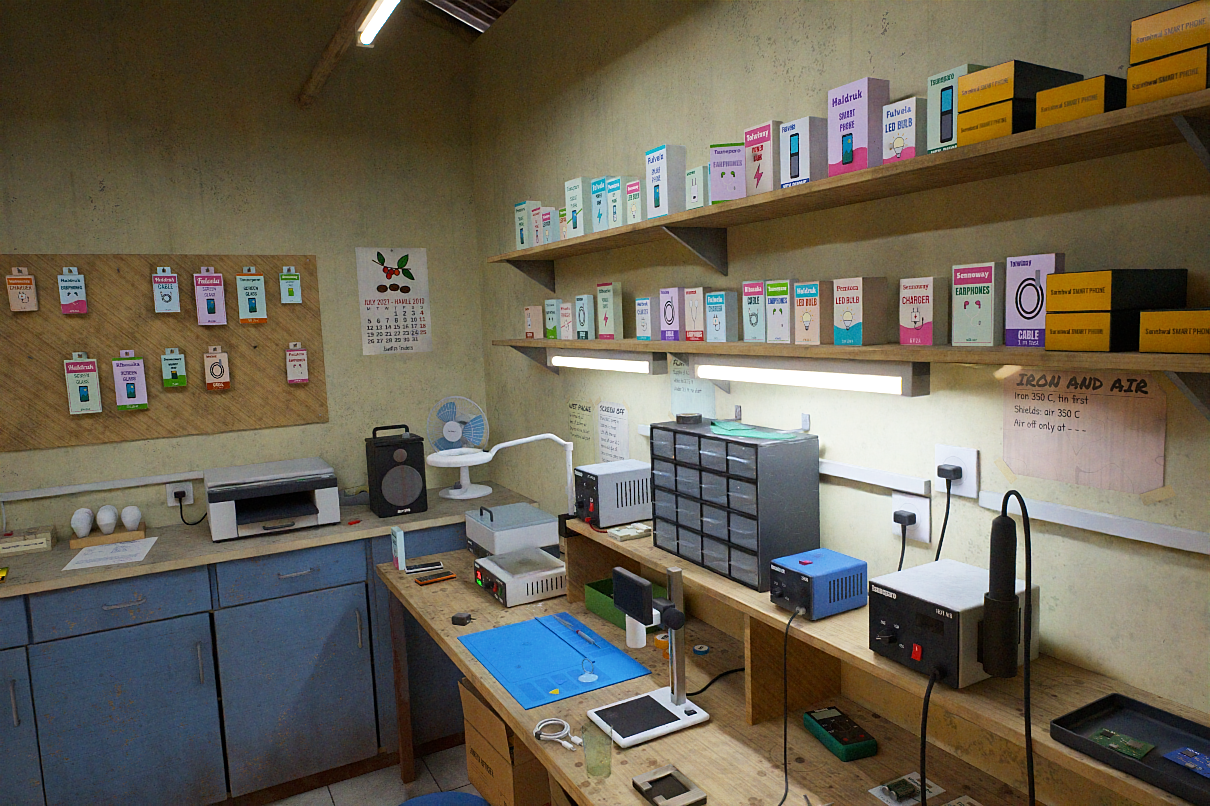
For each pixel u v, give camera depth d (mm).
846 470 1580
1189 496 1064
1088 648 1203
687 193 1826
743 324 1726
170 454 2858
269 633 2596
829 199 1449
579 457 2669
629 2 2158
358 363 3151
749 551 1600
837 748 1430
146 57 2728
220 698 2577
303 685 2661
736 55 1792
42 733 2314
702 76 1907
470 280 3347
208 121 2833
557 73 2568
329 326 3087
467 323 3355
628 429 2364
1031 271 1131
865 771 1394
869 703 1609
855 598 1460
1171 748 981
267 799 2682
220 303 2847
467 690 2659
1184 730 1013
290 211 2987
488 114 3113
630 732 1516
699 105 1927
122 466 2788
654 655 1900
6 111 2555
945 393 1386
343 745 2742
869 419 1543
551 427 2851
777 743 1494
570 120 2518
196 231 2842
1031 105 1067
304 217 3012
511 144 2942
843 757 1418
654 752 1480
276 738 2633
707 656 1883
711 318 1796
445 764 2883
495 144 3077
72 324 2675
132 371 2731
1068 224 1174
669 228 1796
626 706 1618
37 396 2644
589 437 2591
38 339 2633
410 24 3145
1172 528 1072
